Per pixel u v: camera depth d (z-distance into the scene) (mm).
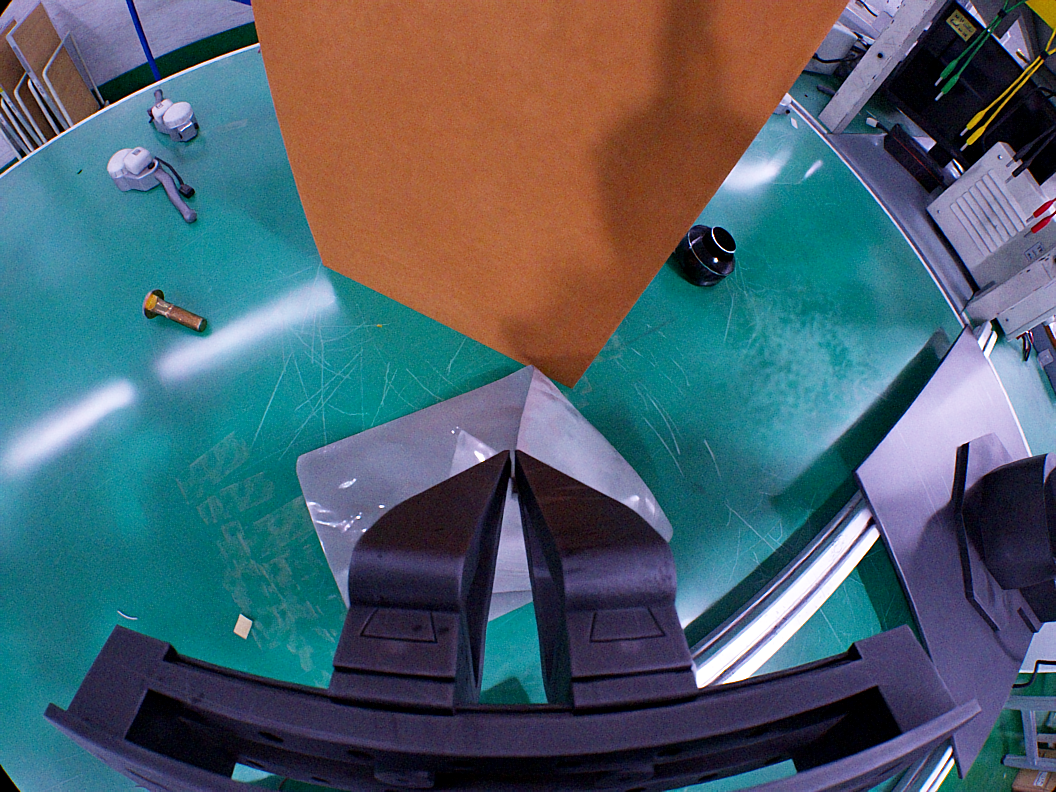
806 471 308
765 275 376
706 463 293
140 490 211
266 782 165
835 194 475
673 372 315
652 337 322
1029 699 833
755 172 442
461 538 75
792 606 240
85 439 210
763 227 404
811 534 289
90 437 211
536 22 99
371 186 194
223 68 366
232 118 335
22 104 695
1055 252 309
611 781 55
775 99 92
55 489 191
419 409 270
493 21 103
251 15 1419
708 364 324
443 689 54
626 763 50
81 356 227
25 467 186
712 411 309
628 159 130
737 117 102
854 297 400
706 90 98
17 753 100
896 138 583
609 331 220
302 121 168
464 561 69
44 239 248
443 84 129
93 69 1071
